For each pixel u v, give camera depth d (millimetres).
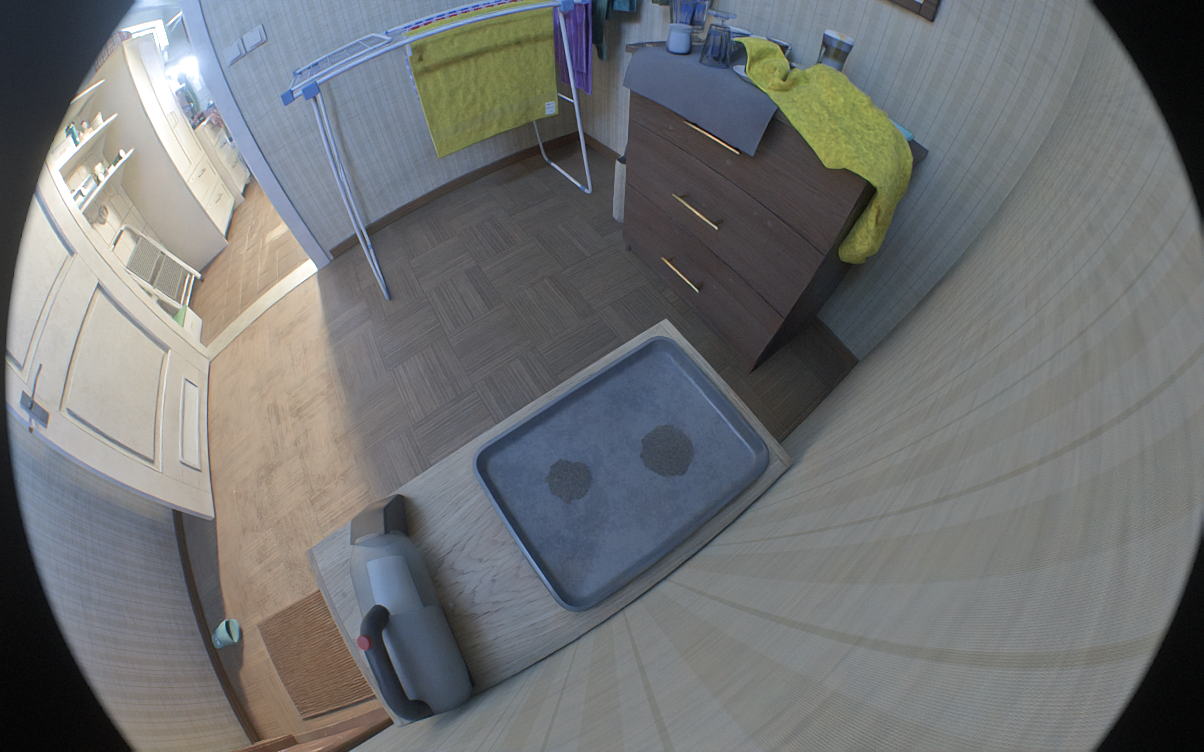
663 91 689
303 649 706
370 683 331
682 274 1106
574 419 517
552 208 1539
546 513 459
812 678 77
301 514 923
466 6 874
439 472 480
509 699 260
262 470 972
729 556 306
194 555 754
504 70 930
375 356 1195
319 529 909
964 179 533
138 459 513
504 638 386
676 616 242
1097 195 61
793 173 623
